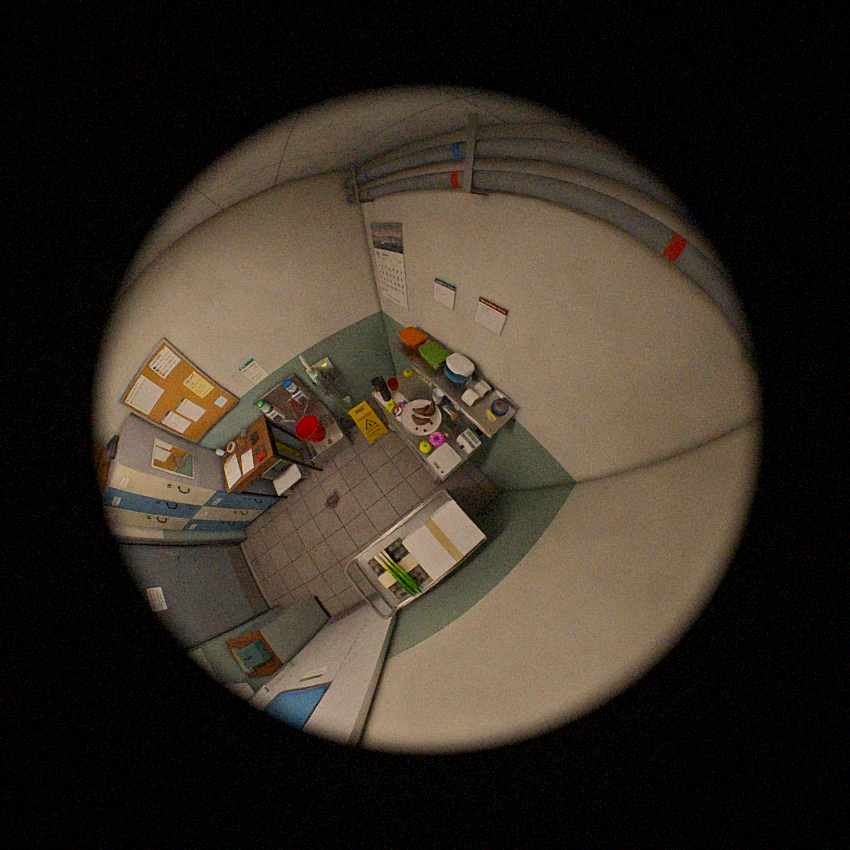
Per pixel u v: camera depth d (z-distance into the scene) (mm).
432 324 1021
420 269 770
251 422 1244
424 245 634
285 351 1109
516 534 846
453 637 400
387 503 1757
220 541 1032
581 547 409
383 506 1742
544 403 708
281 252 608
